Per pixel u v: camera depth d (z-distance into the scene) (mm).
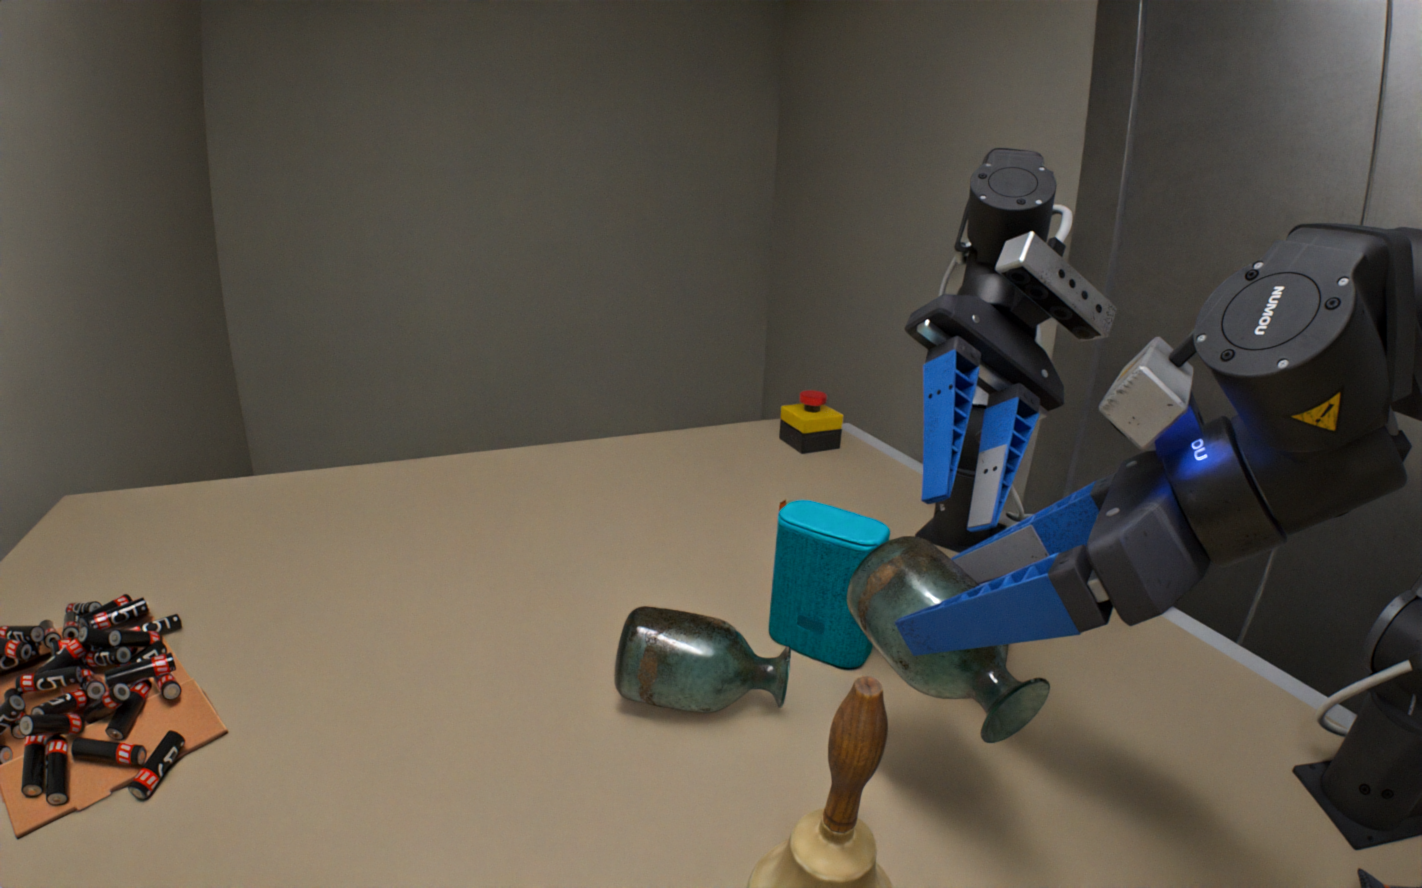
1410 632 315
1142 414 238
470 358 2073
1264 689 469
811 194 2114
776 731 447
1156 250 1086
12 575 524
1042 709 466
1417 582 332
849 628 497
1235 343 206
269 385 1840
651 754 423
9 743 340
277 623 520
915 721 457
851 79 1850
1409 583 738
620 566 647
